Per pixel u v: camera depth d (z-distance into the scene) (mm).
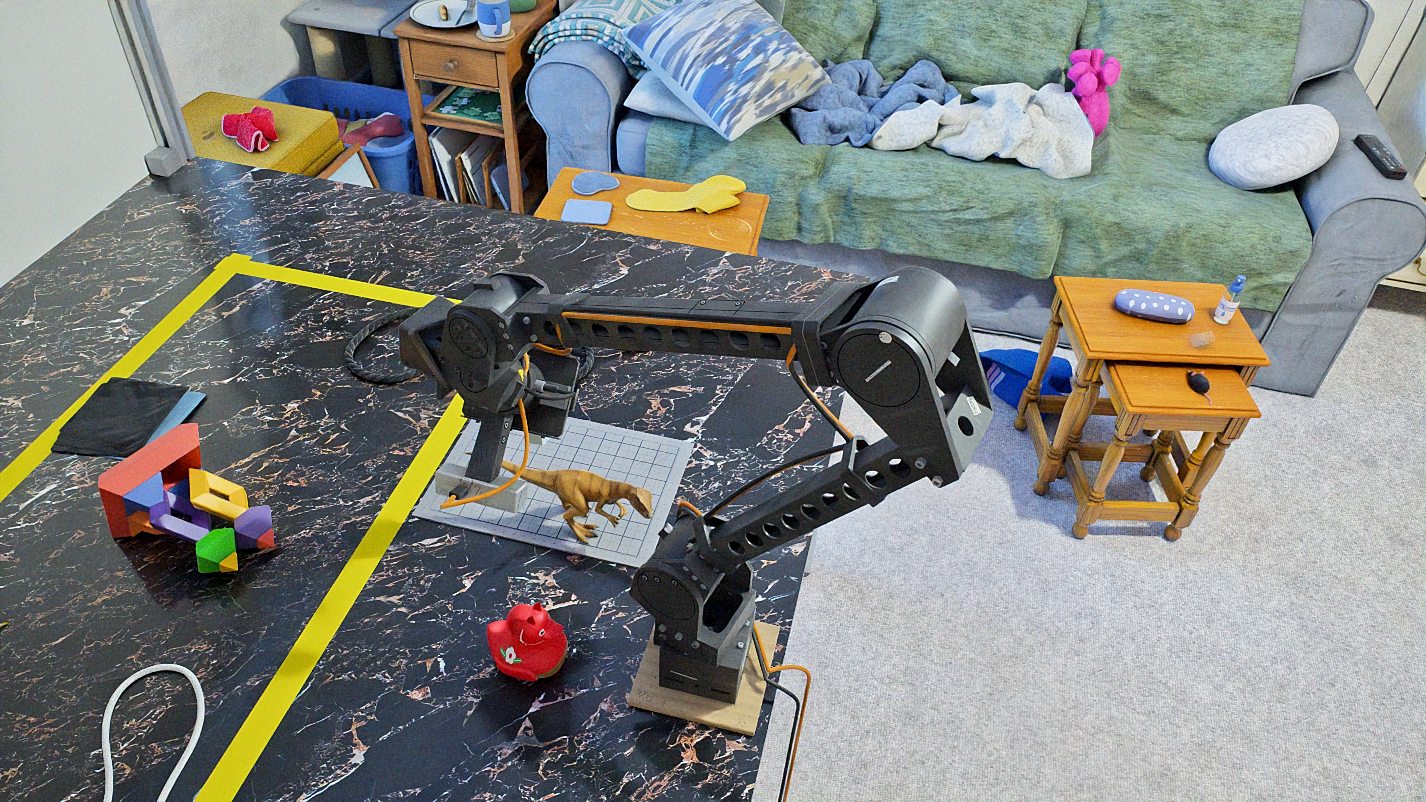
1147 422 2002
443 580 1171
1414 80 2712
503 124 2741
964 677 1968
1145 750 1870
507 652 1061
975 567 2171
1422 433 2562
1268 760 1866
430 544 1208
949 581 2139
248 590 1146
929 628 2048
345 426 1347
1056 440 2219
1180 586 2159
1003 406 2558
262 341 1467
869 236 2605
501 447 1015
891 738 1864
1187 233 2392
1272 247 2367
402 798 977
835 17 2775
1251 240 2371
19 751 991
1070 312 2127
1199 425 2008
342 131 3043
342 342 1474
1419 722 1940
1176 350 2040
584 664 1098
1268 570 2204
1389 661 2042
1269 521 2311
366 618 1127
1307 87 2702
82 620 1106
